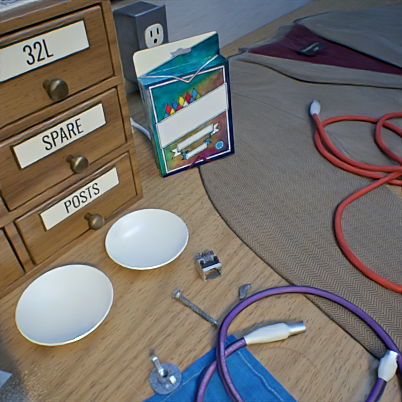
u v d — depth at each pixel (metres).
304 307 0.354
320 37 0.797
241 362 0.318
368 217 0.428
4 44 0.278
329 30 0.810
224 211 0.444
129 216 0.424
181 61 0.437
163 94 0.428
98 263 0.399
